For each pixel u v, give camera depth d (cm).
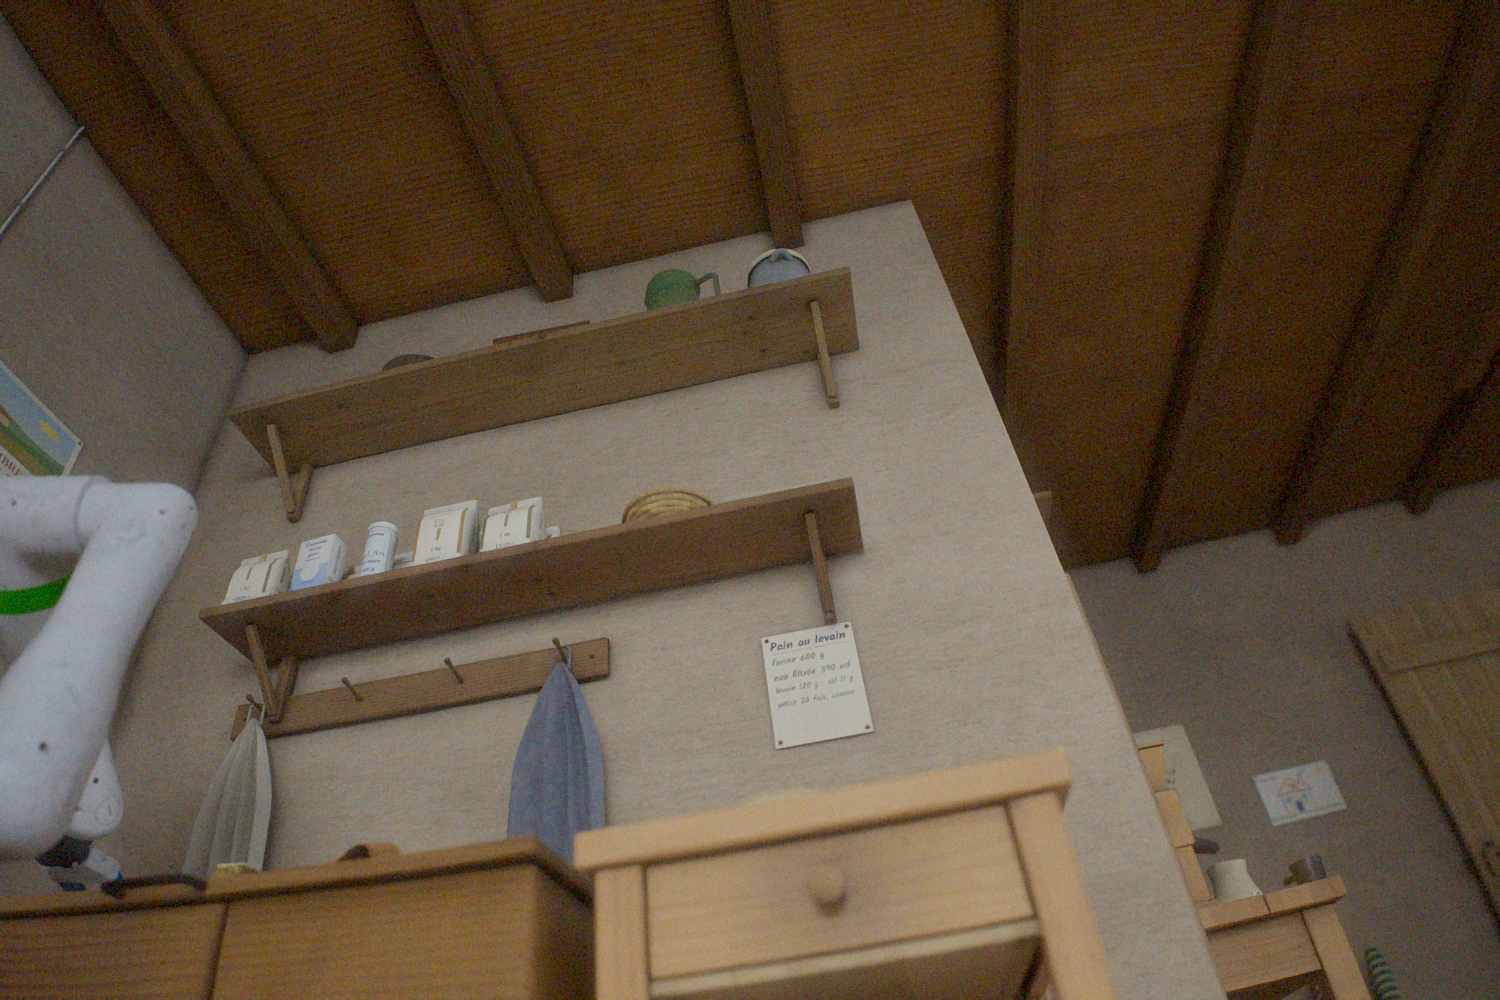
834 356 209.7
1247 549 386.1
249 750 162.7
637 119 217.4
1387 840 300.4
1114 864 129.7
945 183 240.4
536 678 166.5
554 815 144.5
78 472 183.5
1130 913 124.9
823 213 243.8
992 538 169.9
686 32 202.2
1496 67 211.3
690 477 194.2
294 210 224.5
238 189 208.0
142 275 215.3
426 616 173.6
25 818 73.5
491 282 249.3
